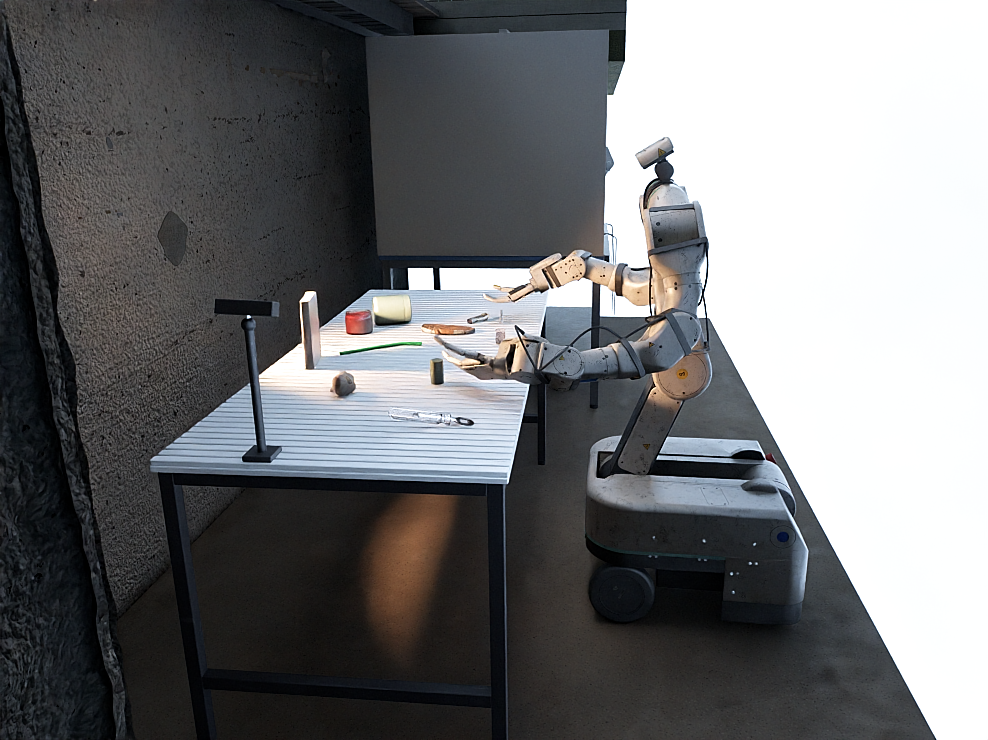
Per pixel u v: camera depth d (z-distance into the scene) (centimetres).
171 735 186.6
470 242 377.4
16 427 67.7
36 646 70.0
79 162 209.9
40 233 71.4
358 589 244.1
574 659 210.6
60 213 202.3
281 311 344.3
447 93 359.3
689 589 241.2
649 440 228.0
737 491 219.3
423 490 154.3
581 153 359.4
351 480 155.4
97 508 220.0
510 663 209.5
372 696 169.7
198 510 275.3
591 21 522.8
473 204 372.1
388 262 386.9
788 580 211.7
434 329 251.8
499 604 159.6
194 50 266.3
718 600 235.4
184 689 201.9
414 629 224.3
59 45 200.1
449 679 203.8
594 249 371.0
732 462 238.4
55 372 72.0
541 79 352.6
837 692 196.8
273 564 259.0
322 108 389.2
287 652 215.4
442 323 263.9
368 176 467.7
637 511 213.0
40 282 70.0
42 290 70.2
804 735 183.3
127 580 234.8
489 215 372.6
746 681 201.2
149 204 242.1
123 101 226.6
